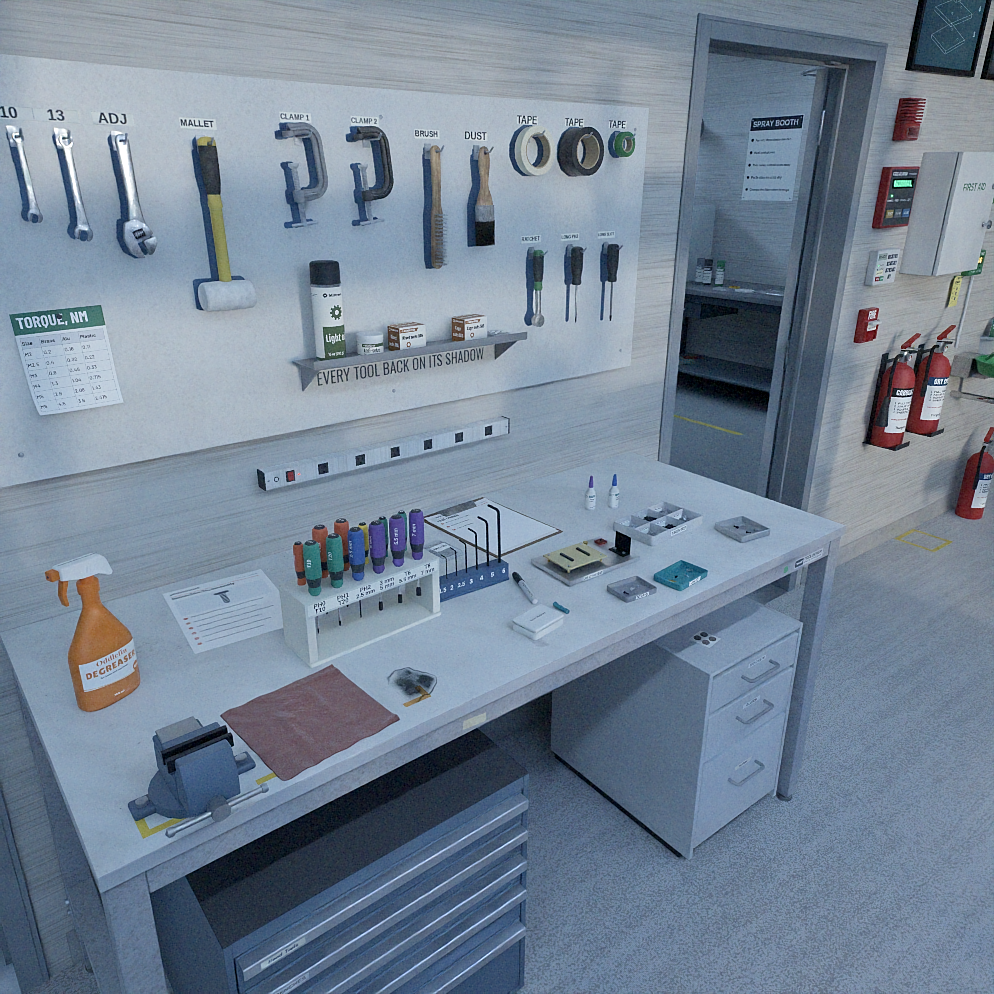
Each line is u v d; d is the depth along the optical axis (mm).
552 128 2049
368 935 1414
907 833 2313
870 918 2053
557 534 2040
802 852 2242
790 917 2050
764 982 1889
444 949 1563
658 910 2063
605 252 2287
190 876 1372
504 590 1764
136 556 1729
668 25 2216
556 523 2104
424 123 1825
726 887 2130
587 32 2056
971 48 3190
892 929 2025
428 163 1860
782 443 3467
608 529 2070
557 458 2449
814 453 3399
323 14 1643
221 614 1664
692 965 1925
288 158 1660
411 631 1605
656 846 2254
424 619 1636
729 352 7122
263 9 1572
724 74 6575
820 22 2606
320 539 1497
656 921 2033
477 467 2257
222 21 1534
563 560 1837
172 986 1813
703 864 2198
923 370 3677
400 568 1573
